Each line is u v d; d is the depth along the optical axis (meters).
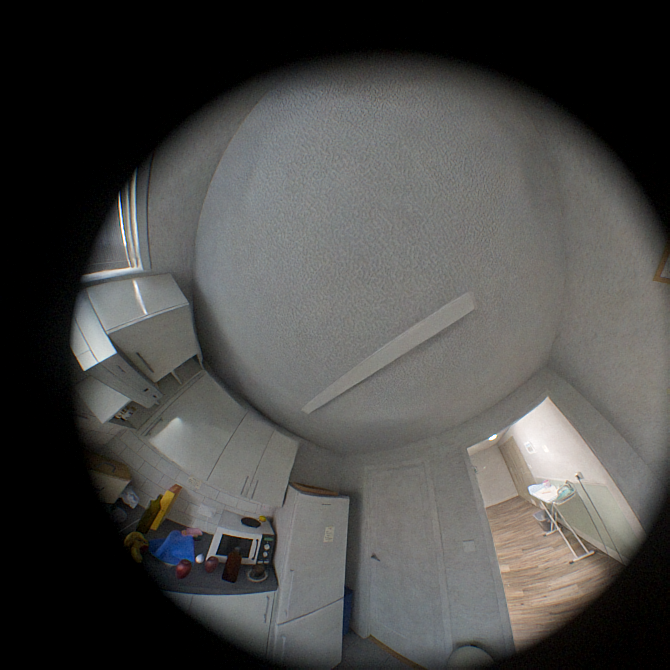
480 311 0.364
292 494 0.485
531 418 0.899
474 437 0.782
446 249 0.246
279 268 0.251
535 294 0.252
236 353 0.443
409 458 1.044
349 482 1.160
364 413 0.751
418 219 0.192
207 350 0.386
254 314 0.333
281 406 0.767
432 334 0.406
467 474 0.599
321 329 0.416
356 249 0.258
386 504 0.779
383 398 0.656
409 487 0.832
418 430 0.950
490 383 0.625
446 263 0.276
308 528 0.301
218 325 0.306
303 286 0.311
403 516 0.605
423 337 0.414
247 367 0.516
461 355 0.493
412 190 0.125
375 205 0.165
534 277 0.207
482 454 3.069
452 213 0.160
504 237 0.159
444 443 0.939
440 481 0.692
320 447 1.381
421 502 0.655
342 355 0.488
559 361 0.365
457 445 0.842
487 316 0.372
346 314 0.388
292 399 0.691
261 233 0.144
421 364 0.521
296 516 0.322
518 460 1.329
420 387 0.610
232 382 0.626
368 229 0.218
